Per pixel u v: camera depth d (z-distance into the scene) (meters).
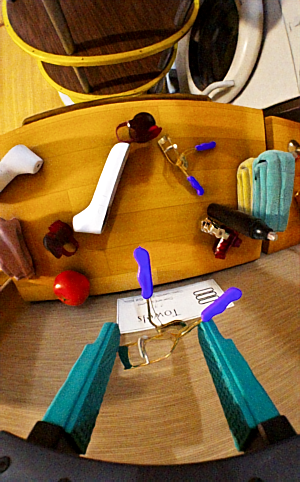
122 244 0.279
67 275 0.243
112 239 0.273
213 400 0.121
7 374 0.145
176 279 0.321
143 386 0.149
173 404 0.125
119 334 0.127
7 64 0.576
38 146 0.203
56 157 0.215
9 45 0.520
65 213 0.246
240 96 0.366
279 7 0.127
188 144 0.240
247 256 0.334
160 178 0.252
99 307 0.289
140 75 0.464
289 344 0.155
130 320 0.253
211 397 0.125
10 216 0.229
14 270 0.220
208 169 0.258
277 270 0.308
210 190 0.271
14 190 0.217
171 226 0.282
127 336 0.224
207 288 0.303
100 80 0.450
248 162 0.235
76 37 0.229
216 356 0.079
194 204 0.275
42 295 0.289
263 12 0.162
